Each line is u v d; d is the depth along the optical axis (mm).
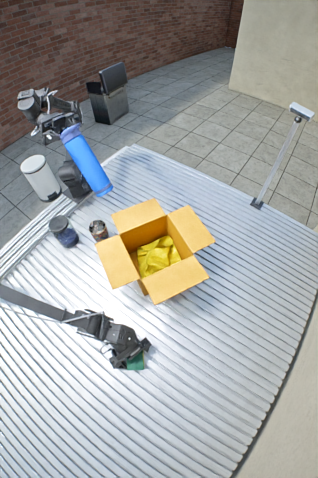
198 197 1072
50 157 2529
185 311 780
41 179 1892
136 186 1110
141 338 740
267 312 773
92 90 2474
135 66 3873
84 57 2897
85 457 520
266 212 1027
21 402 594
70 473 488
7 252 888
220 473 499
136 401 620
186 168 1188
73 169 872
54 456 515
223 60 4962
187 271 676
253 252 920
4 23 1707
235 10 4977
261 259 891
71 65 2816
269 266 873
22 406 587
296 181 2308
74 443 540
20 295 473
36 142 2749
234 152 2553
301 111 599
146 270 840
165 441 557
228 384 646
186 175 1156
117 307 786
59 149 2617
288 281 837
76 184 970
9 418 562
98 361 695
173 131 2788
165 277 668
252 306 786
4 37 1819
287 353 701
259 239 943
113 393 632
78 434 557
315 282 839
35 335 731
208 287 828
